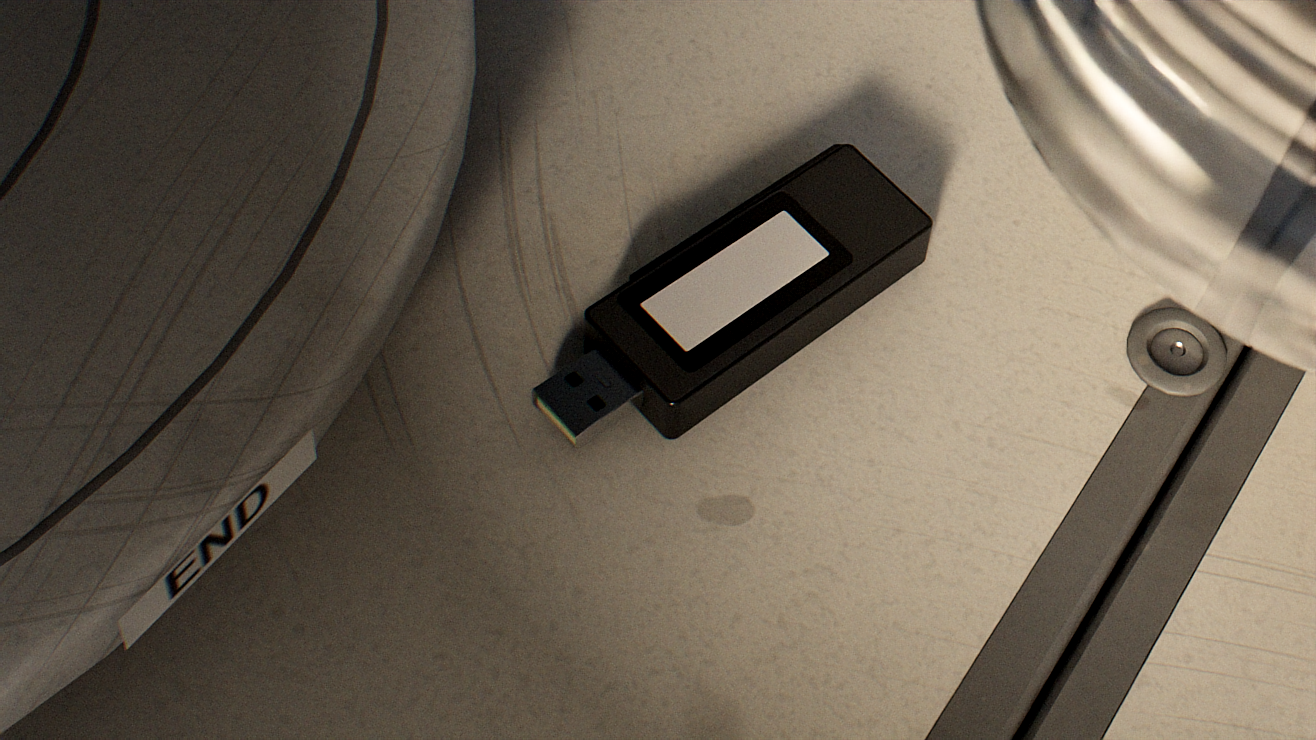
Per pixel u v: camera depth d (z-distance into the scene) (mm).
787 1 423
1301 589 358
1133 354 382
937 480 356
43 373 295
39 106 325
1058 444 367
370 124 337
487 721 310
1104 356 382
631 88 398
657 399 343
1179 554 357
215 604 313
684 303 355
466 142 381
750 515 343
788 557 340
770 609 333
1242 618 352
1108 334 385
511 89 392
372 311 316
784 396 360
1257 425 379
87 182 318
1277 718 341
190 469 290
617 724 314
